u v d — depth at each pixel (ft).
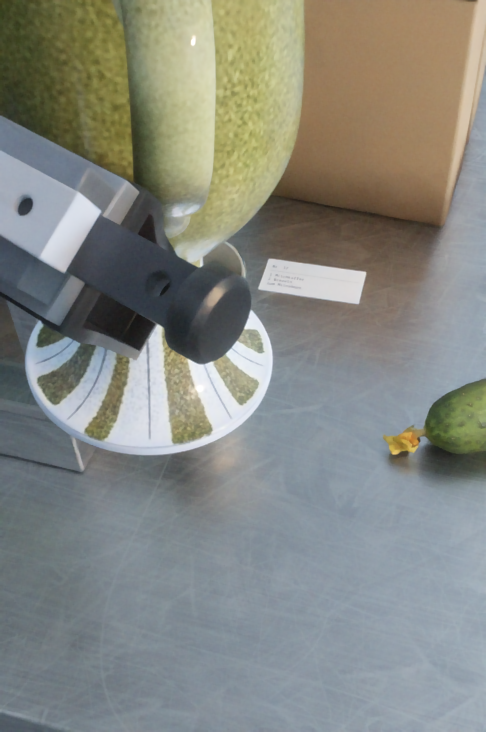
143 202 0.453
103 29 0.554
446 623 1.710
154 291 0.397
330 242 2.439
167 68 0.453
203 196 0.539
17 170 0.394
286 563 1.788
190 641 1.675
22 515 1.848
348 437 2.000
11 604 1.716
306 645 1.675
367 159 2.391
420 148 2.323
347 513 1.868
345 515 1.865
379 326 2.231
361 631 1.696
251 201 0.700
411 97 2.224
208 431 0.888
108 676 1.627
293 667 1.646
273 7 0.599
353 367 2.139
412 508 1.880
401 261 2.394
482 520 1.864
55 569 1.768
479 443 1.895
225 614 1.712
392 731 1.573
